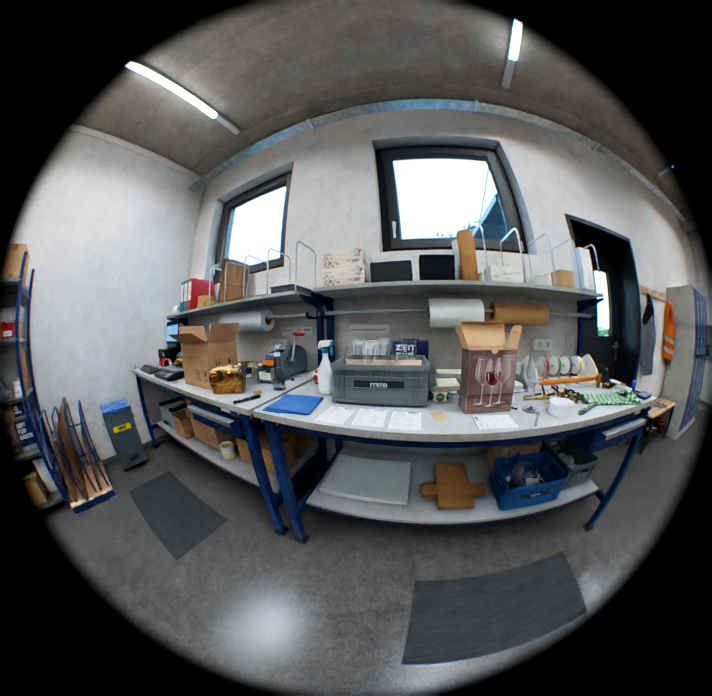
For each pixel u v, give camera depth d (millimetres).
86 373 730
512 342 633
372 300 1391
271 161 1535
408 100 834
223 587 348
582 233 936
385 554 717
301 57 433
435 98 758
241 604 286
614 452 700
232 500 1034
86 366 736
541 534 507
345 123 1279
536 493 587
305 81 731
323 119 1085
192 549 503
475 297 1198
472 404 639
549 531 492
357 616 330
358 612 353
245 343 1742
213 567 449
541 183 885
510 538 597
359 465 1210
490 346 696
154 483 877
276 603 354
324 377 946
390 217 1407
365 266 1118
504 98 583
